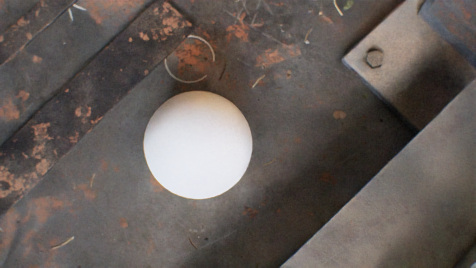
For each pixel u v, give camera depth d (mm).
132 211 691
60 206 691
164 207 692
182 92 719
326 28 736
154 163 640
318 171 702
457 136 631
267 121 713
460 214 615
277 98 718
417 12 726
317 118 714
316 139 709
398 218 613
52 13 733
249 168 702
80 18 737
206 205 693
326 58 729
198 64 726
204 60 727
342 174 701
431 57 715
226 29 735
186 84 721
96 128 710
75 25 735
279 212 692
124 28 734
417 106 703
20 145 700
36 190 695
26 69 723
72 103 711
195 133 620
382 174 622
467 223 613
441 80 710
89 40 731
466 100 638
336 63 727
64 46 729
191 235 686
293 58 728
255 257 682
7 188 690
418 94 706
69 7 737
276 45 731
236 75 724
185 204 693
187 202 693
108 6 740
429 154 627
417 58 715
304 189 697
